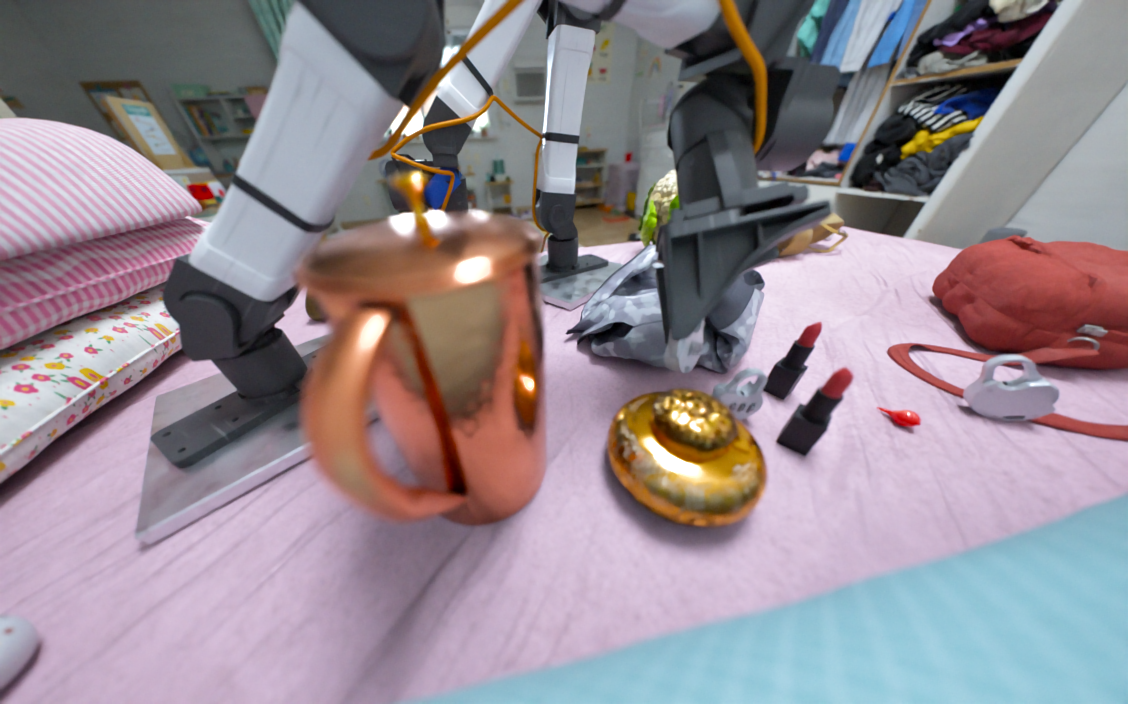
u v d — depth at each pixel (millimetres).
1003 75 1148
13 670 157
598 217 3856
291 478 260
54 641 175
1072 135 1088
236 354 260
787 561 188
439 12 211
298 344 419
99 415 342
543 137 471
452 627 171
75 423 305
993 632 78
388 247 114
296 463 269
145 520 218
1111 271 307
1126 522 109
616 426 235
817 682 74
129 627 179
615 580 186
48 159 294
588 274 586
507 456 178
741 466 194
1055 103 1004
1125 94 1020
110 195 329
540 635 167
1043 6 929
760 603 169
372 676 157
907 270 556
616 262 678
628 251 742
